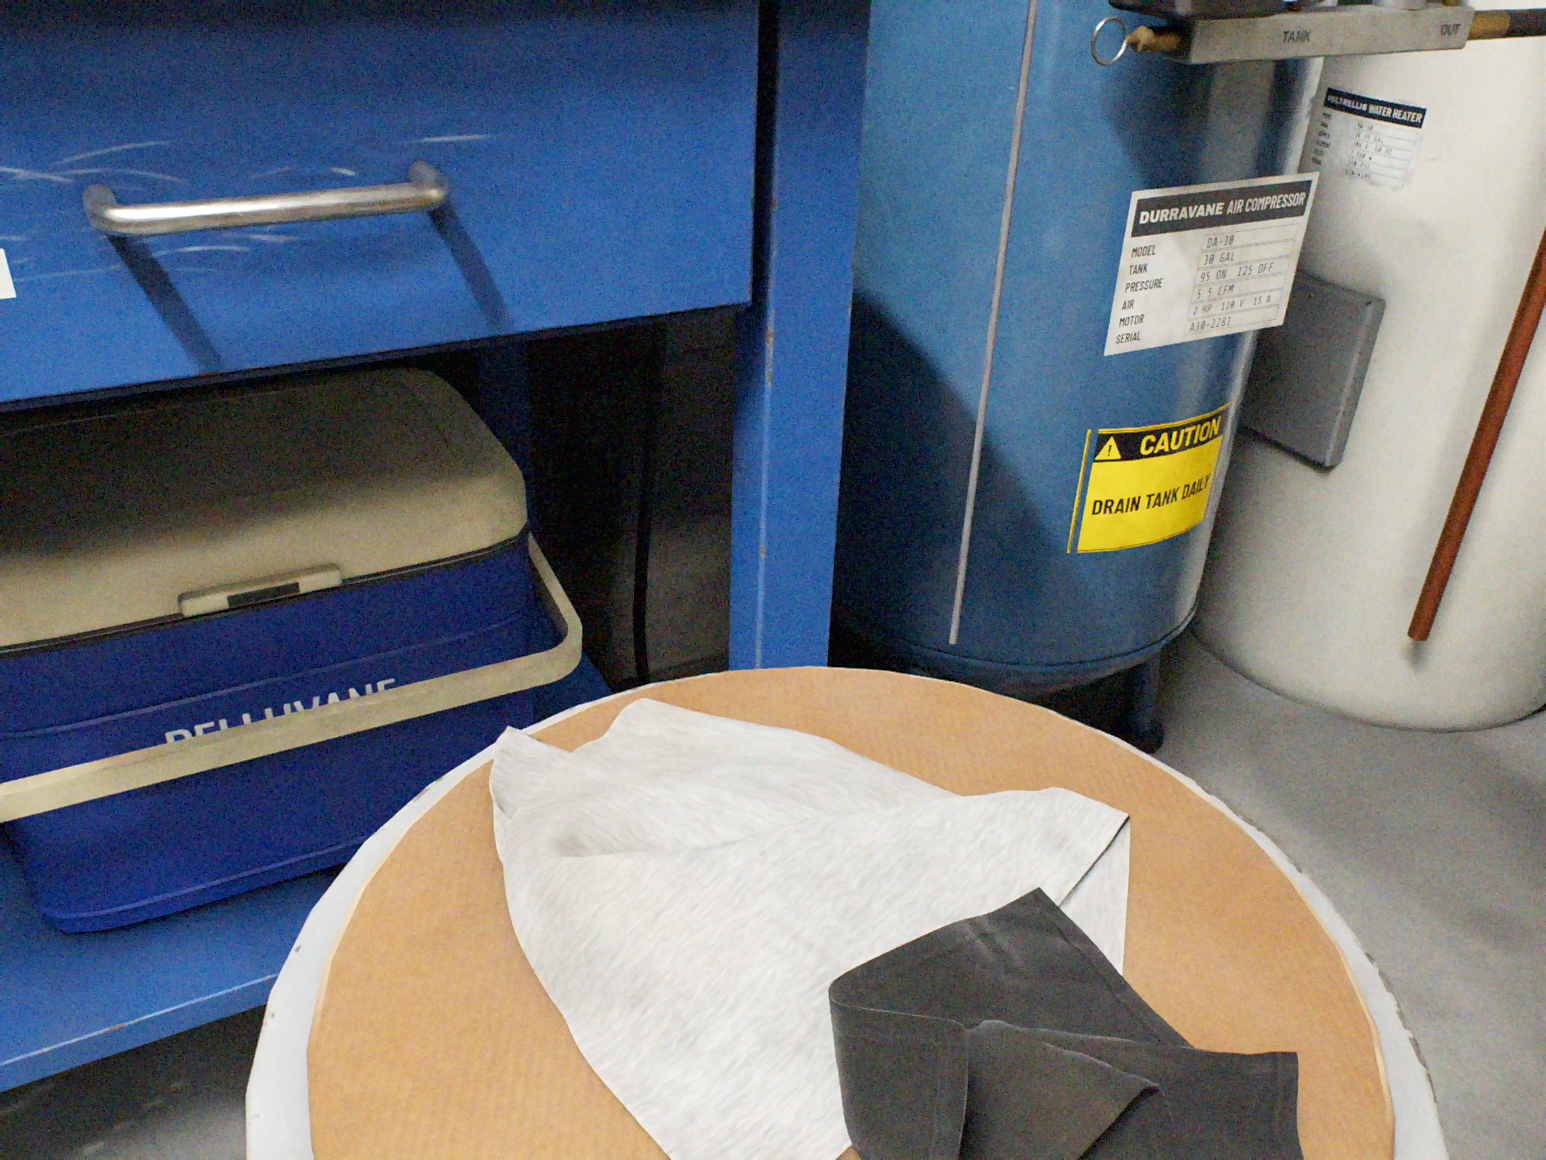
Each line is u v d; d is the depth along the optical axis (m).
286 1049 0.373
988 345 0.687
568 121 0.544
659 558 1.511
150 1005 0.870
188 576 0.808
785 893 0.377
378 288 0.539
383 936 0.396
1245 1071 0.340
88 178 0.470
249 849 0.931
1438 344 1.318
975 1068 0.338
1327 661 1.527
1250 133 0.993
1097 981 0.385
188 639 0.828
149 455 0.899
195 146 0.482
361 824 0.967
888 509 1.187
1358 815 1.402
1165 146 0.971
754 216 0.638
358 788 0.950
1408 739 1.526
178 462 0.891
